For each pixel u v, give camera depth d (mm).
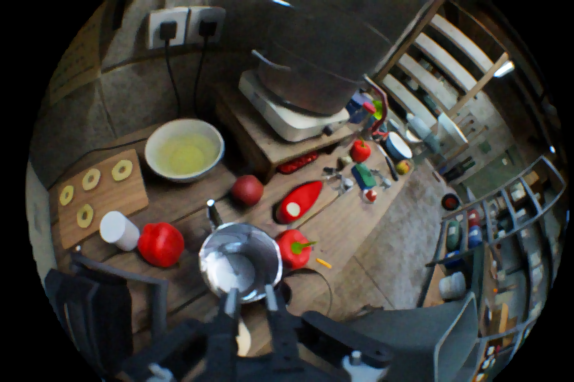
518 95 1216
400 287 1440
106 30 111
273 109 353
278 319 90
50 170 168
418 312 691
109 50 160
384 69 988
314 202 454
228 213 386
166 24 189
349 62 258
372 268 1426
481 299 716
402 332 547
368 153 639
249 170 463
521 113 1533
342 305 1156
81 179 231
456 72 688
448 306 565
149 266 260
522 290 583
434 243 2030
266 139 379
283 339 69
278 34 250
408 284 1496
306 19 207
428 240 1994
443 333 365
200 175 345
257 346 269
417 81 902
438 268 1551
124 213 266
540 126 976
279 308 108
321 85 302
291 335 72
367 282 1335
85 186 230
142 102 340
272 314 95
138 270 246
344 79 294
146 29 185
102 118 268
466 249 1439
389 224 1797
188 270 293
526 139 1632
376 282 1368
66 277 67
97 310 102
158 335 161
